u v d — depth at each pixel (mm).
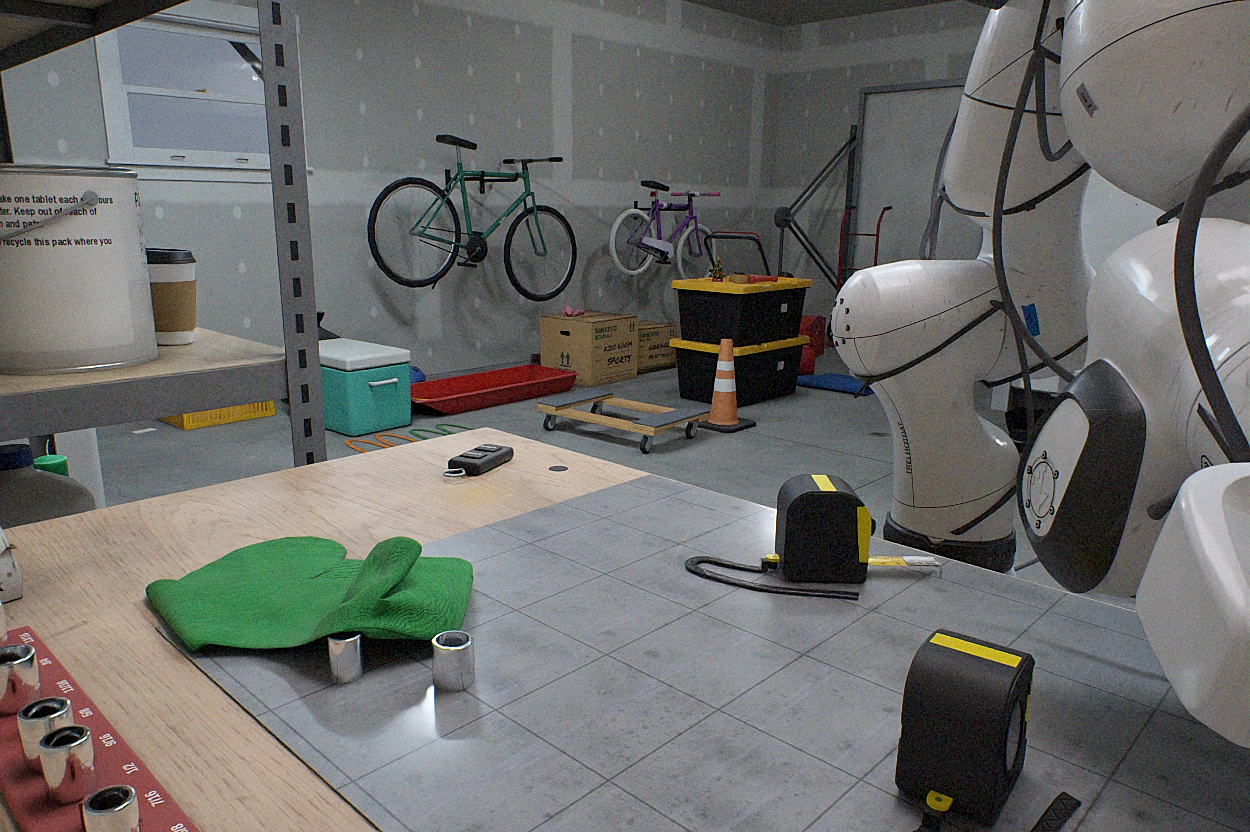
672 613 540
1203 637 233
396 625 473
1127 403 381
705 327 5089
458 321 6058
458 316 6050
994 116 675
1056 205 692
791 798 372
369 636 465
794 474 3820
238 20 4669
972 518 789
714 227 7903
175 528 675
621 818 359
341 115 5193
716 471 3851
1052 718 433
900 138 7495
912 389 766
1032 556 2942
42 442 1812
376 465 843
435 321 5921
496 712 432
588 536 664
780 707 440
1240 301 344
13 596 549
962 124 706
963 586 583
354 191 5336
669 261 7541
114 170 856
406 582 514
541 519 699
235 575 584
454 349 6074
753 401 5174
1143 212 3037
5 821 355
